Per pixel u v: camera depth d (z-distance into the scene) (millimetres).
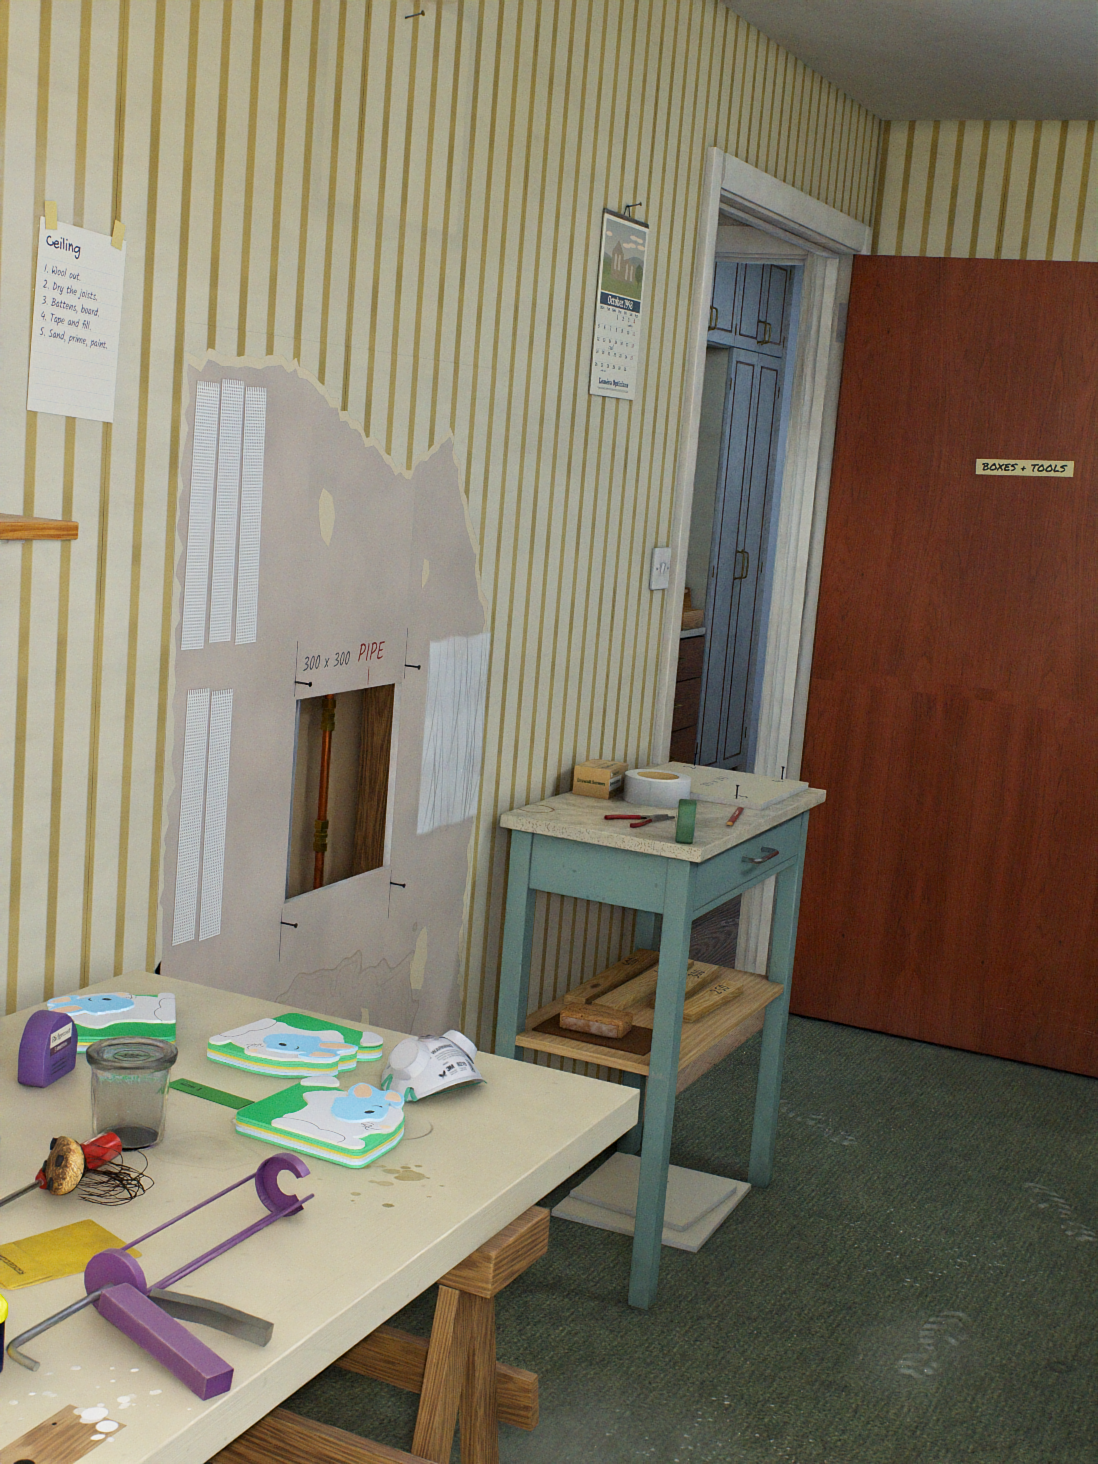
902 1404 2949
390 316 2678
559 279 3167
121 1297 1364
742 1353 3074
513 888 3223
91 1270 1398
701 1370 3006
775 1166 3898
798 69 4121
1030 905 4651
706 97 3654
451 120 2759
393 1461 1668
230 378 2344
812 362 4787
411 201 2686
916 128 4721
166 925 2382
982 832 4683
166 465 2249
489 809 3206
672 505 3793
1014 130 4617
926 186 4726
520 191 2991
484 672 3112
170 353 2226
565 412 3263
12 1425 1243
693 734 7826
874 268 4647
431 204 2740
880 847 4803
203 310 2273
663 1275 3341
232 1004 2169
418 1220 1617
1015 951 4680
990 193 4659
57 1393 1287
